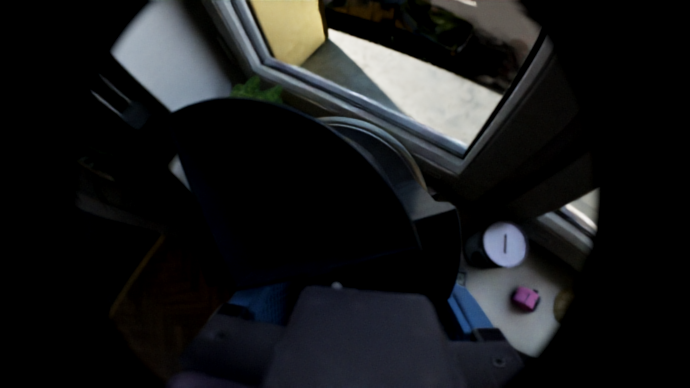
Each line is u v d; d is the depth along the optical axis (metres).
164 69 0.496
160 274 1.428
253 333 0.064
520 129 0.254
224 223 0.090
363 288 0.170
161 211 1.306
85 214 1.732
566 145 0.244
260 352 0.058
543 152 0.278
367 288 0.167
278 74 0.574
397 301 0.050
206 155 0.091
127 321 1.336
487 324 0.077
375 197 0.156
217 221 0.086
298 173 0.179
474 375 0.051
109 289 1.439
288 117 0.080
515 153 0.288
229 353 0.056
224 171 0.099
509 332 0.405
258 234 0.108
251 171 0.119
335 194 0.187
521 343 0.392
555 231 0.358
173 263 1.443
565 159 0.260
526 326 0.402
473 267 0.462
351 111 0.500
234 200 0.099
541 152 0.281
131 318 1.341
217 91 0.651
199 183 0.083
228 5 0.437
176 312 1.323
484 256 0.387
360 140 0.178
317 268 0.077
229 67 0.639
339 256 0.081
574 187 0.256
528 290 0.393
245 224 0.102
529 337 0.393
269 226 0.119
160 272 1.433
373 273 0.184
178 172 0.662
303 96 0.549
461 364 0.055
